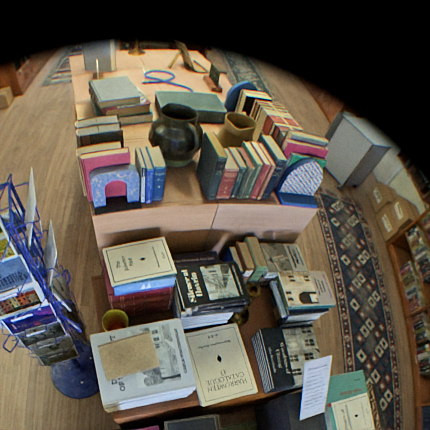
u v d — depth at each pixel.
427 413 2.076
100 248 0.983
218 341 1.102
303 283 0.935
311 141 0.608
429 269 1.850
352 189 2.489
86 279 2.345
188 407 1.142
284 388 1.047
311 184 0.744
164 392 0.930
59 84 2.674
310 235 2.402
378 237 2.426
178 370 0.936
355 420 1.112
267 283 1.095
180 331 0.947
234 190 0.780
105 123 0.640
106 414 2.252
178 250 1.069
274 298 1.103
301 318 1.049
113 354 0.923
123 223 0.867
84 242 2.378
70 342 1.445
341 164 2.181
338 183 2.491
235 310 0.982
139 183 0.762
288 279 0.936
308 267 2.367
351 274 2.364
